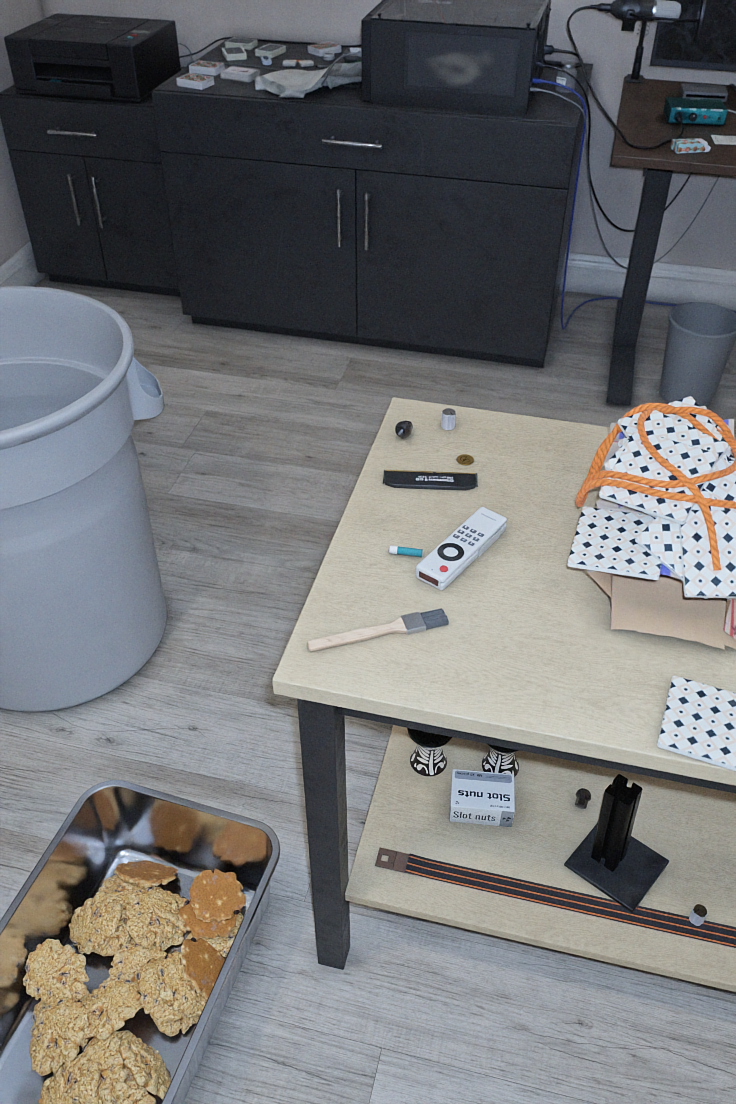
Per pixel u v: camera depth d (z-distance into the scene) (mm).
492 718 999
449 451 1365
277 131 2620
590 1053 1436
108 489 1704
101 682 1921
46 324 1865
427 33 2408
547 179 2527
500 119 2464
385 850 1450
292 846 1701
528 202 2580
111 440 1644
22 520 1597
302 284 2914
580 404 2811
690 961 1324
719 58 2473
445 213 2657
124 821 1642
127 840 1674
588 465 1341
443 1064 1424
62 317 1844
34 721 1910
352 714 1102
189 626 2113
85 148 2976
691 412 1138
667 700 1008
